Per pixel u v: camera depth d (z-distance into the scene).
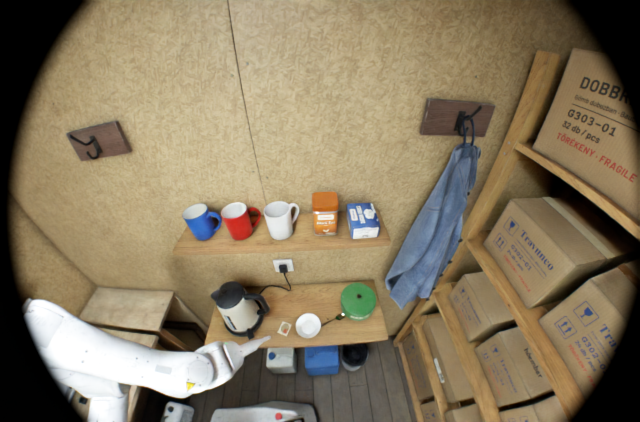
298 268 0.956
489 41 0.427
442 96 0.519
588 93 0.309
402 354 1.450
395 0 0.380
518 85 0.494
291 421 1.038
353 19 0.404
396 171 0.663
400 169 0.659
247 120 0.533
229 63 0.442
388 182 0.688
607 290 0.324
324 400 1.317
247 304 0.791
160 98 0.470
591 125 0.317
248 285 1.028
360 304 0.883
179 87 0.461
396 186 0.700
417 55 0.455
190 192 0.660
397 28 0.417
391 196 0.726
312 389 1.375
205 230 0.624
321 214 0.602
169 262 0.886
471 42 0.431
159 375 0.324
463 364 0.745
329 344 0.821
